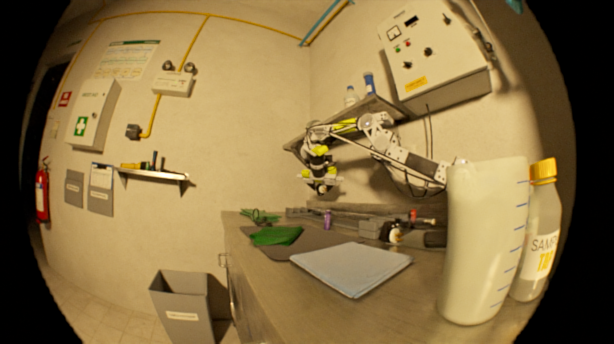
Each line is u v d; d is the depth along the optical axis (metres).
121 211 0.631
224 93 1.061
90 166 0.524
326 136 0.580
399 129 0.649
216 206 0.948
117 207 0.619
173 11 0.845
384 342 0.069
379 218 0.484
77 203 0.407
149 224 0.721
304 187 1.251
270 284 0.184
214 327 0.685
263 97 1.198
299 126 1.308
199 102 0.972
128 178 0.689
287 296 0.157
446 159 0.453
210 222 0.913
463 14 0.264
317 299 0.151
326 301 0.146
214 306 0.794
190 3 0.943
